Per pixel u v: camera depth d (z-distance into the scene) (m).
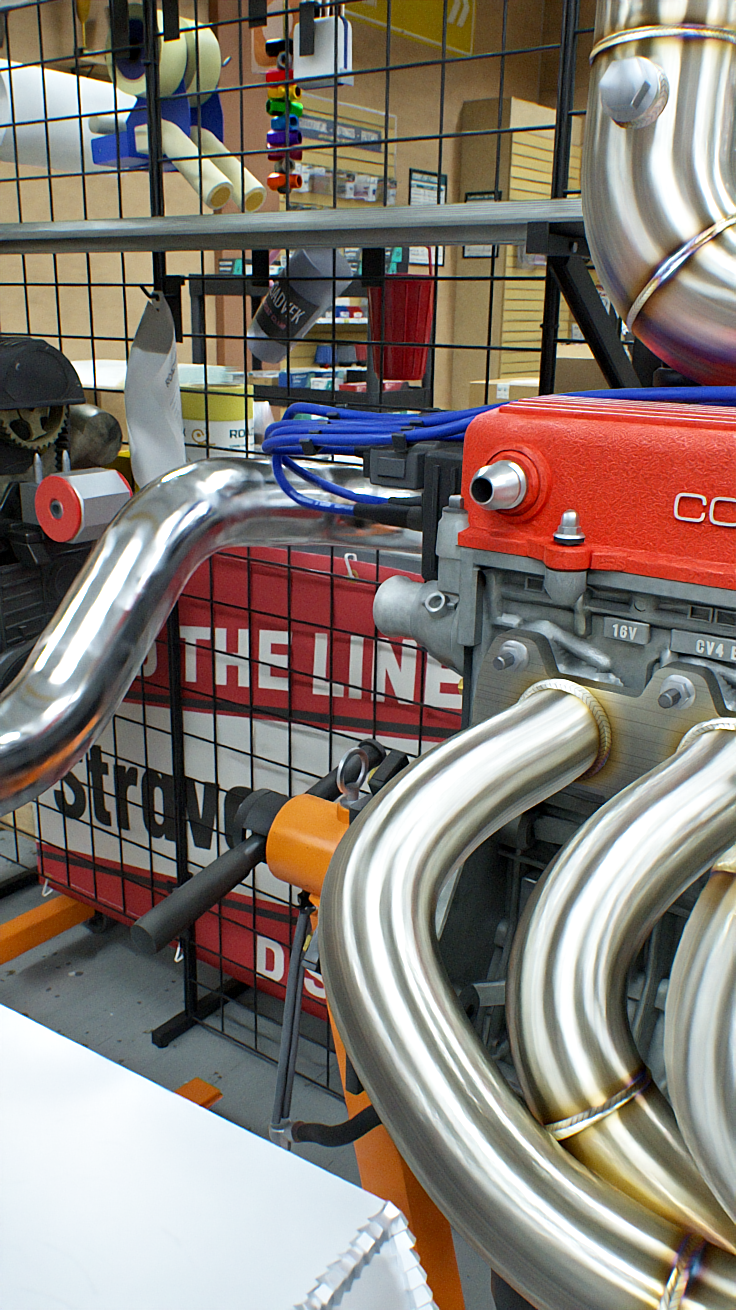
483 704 0.605
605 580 0.550
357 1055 0.416
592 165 0.617
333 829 0.845
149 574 0.833
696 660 0.543
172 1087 1.791
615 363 1.086
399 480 0.721
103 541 0.844
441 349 8.384
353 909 0.431
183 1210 0.319
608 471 0.544
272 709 1.657
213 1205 0.321
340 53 1.324
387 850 0.446
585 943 0.424
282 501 0.931
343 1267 0.299
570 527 0.542
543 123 8.172
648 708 0.546
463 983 0.633
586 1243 0.370
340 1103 1.761
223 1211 0.319
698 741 0.510
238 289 4.079
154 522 0.843
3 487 1.365
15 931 2.042
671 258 0.592
